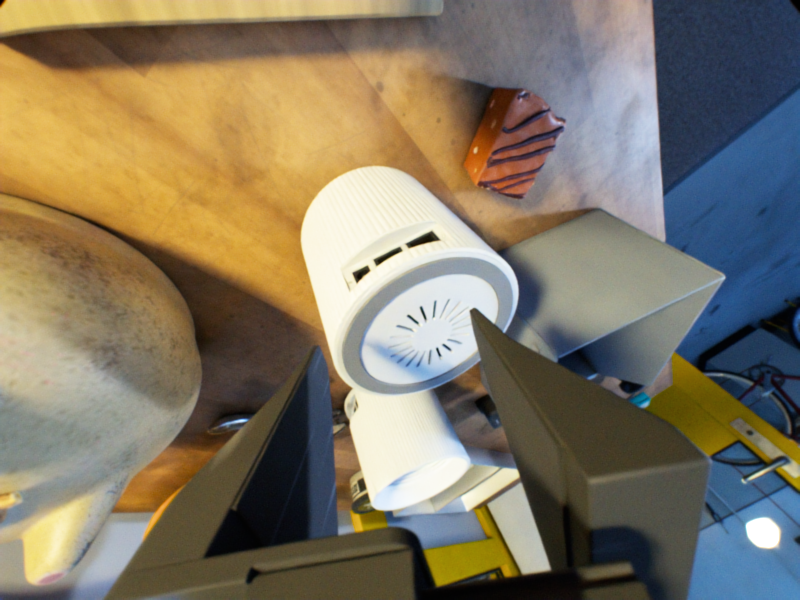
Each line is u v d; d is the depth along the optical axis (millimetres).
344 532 738
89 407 153
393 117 209
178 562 61
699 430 1227
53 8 124
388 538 55
